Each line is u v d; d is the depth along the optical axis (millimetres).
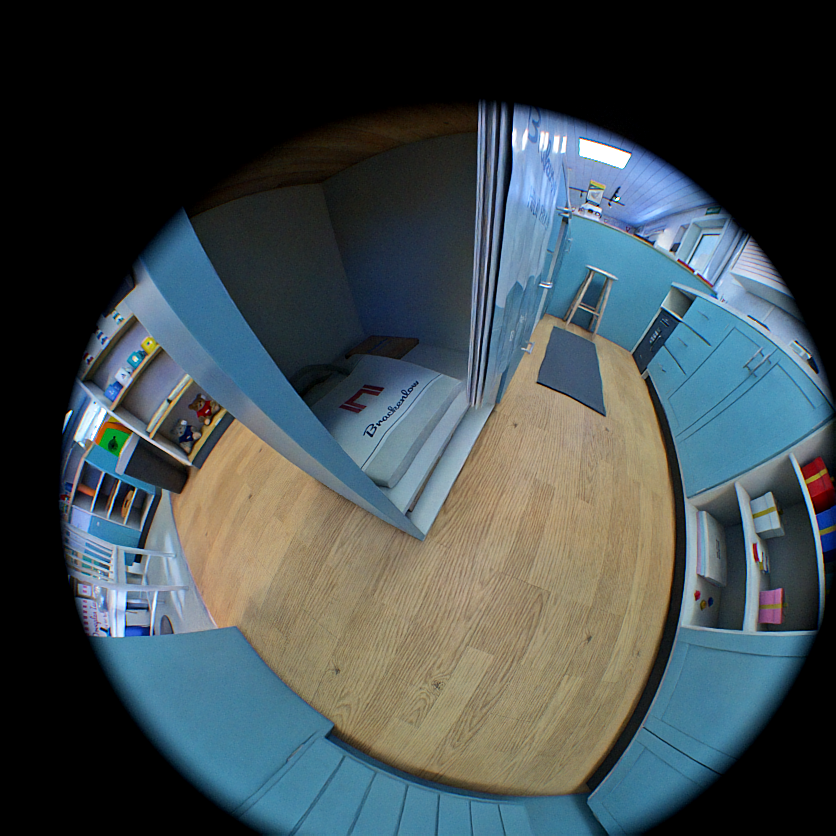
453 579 550
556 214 165
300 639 446
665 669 285
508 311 126
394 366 418
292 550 568
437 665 445
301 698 347
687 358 523
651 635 417
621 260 597
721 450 349
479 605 519
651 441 780
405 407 357
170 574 425
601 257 676
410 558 573
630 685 346
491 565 565
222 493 655
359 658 442
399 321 488
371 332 560
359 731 322
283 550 566
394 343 515
